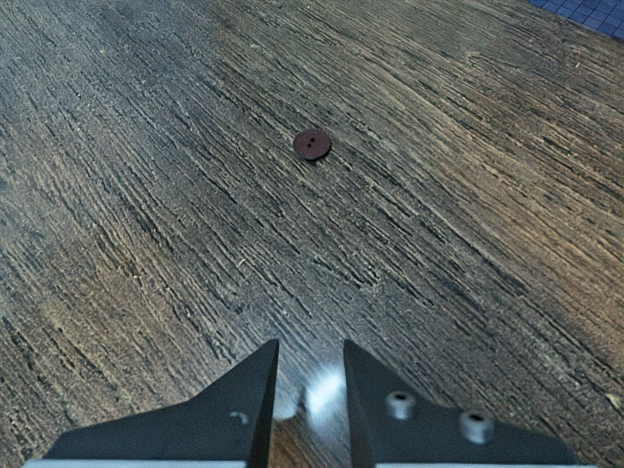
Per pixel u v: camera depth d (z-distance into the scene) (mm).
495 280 221
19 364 212
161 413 80
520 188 249
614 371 196
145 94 308
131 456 68
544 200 244
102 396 202
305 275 228
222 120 290
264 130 284
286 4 355
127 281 232
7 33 355
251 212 251
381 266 229
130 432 73
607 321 207
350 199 252
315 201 252
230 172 267
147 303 225
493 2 341
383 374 100
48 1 376
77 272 237
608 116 274
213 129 287
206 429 74
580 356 200
